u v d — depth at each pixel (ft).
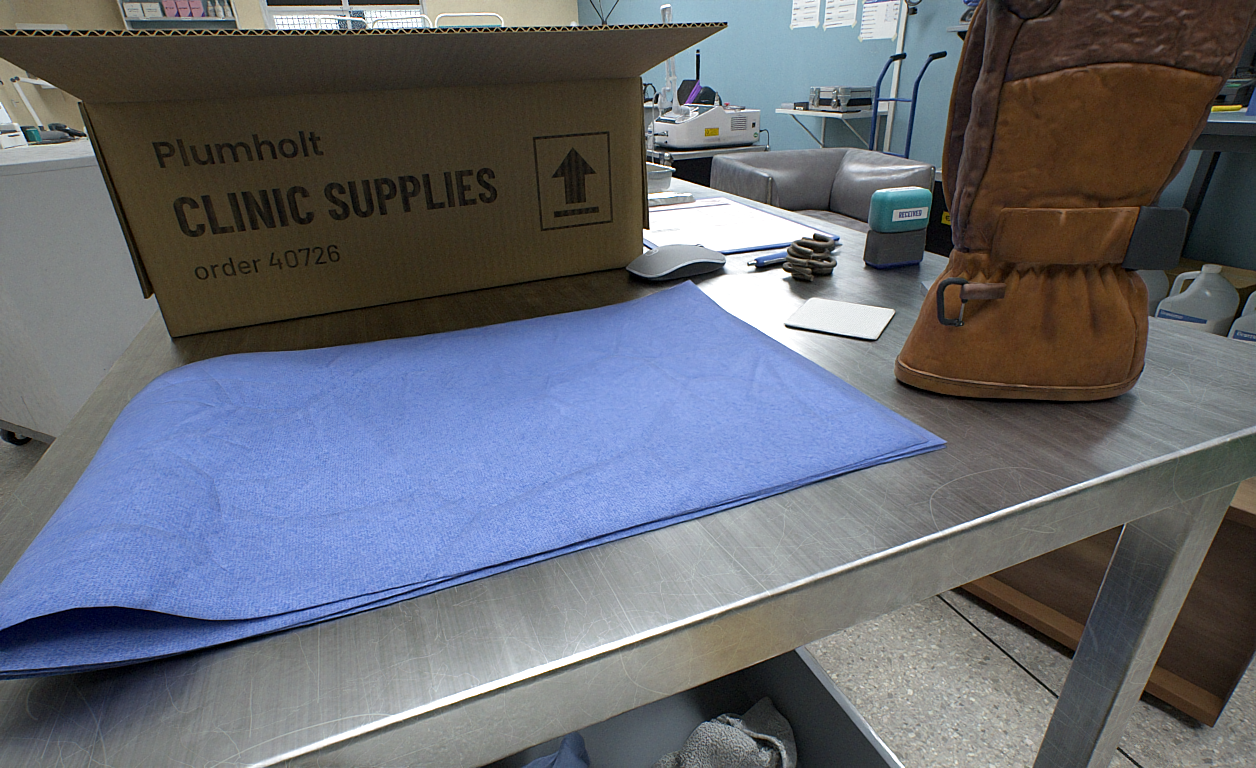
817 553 0.960
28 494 1.179
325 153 1.845
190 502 1.009
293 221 1.883
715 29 1.601
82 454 1.301
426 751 0.767
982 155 1.204
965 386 1.354
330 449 1.253
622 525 1.018
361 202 1.933
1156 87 1.089
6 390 6.704
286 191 1.845
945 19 11.105
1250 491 3.451
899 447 1.189
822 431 1.251
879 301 1.937
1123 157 1.139
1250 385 1.380
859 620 0.990
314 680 0.789
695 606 0.875
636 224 2.302
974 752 3.763
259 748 0.711
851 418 1.291
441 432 1.301
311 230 1.911
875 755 2.390
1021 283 1.265
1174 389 1.376
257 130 1.761
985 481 1.104
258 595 0.896
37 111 19.894
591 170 2.164
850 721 2.503
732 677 3.336
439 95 1.898
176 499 0.998
